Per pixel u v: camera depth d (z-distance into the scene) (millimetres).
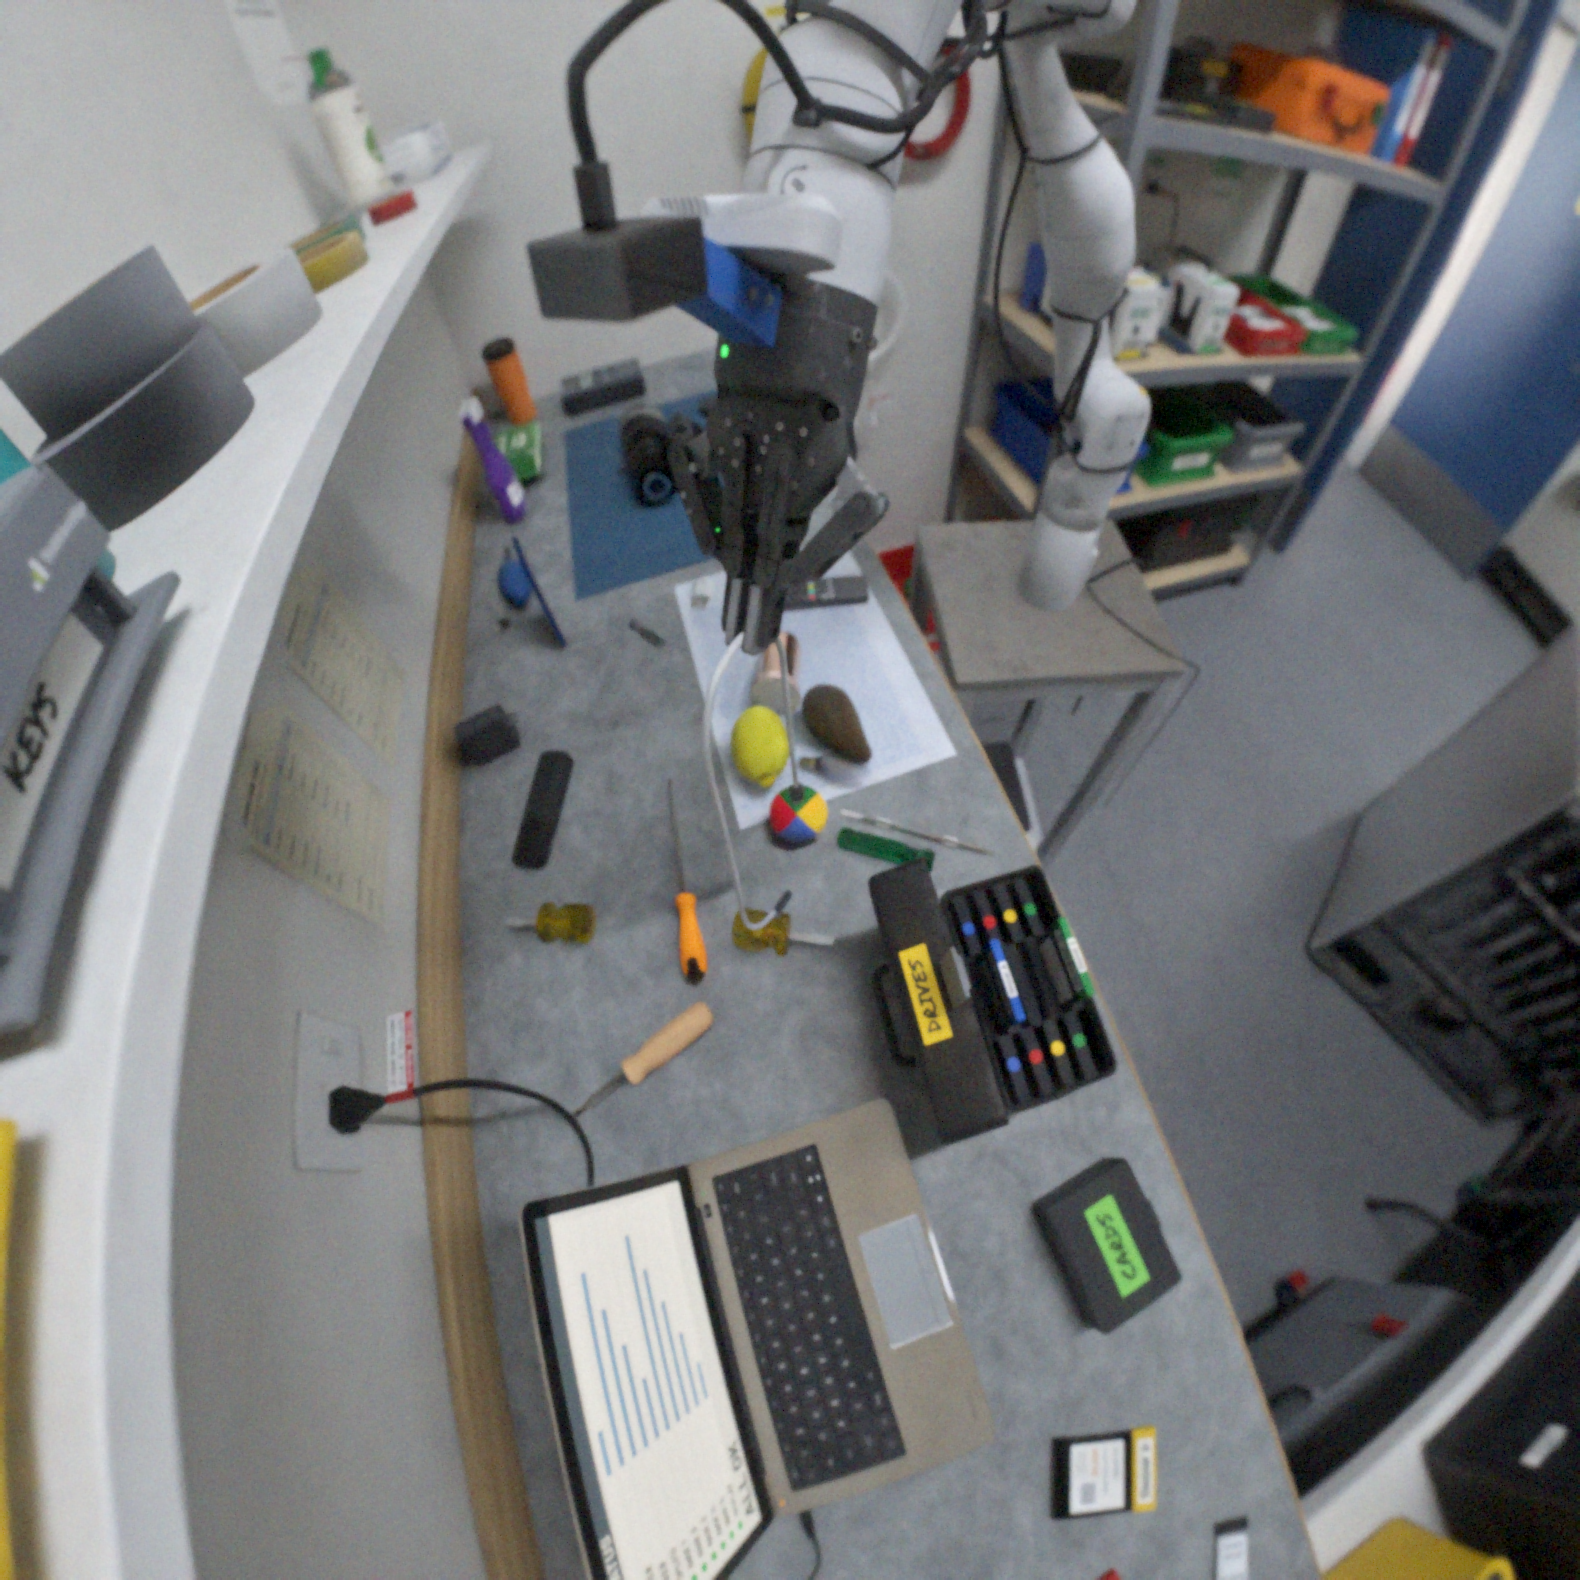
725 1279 474
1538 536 1851
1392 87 783
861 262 220
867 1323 451
